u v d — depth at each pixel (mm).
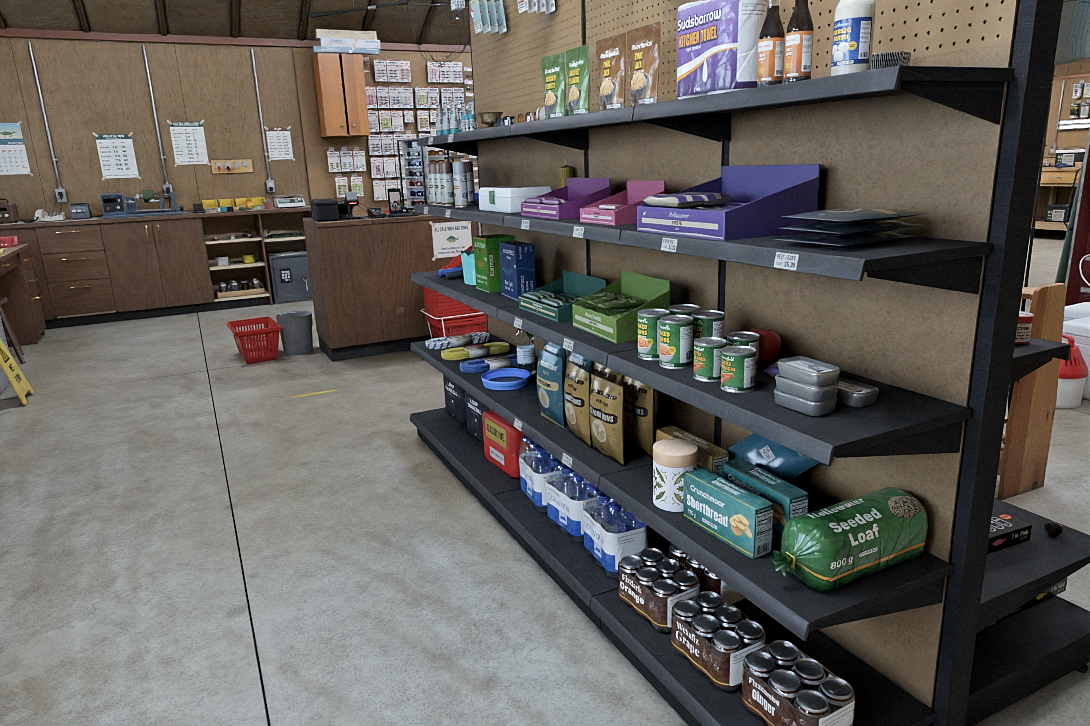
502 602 2124
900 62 1269
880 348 1484
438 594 2177
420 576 2275
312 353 5083
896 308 1436
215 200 6912
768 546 1463
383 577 2278
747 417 1351
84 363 5053
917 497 1458
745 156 1749
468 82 7710
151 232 6380
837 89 1158
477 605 2115
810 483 1717
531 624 2019
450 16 7174
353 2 6617
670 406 2191
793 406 1339
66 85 6282
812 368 1319
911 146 1357
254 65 6859
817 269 1196
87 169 6477
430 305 4701
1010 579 1561
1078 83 9191
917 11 1309
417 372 4516
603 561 2020
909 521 1384
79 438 3604
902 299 1421
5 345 4676
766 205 1456
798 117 1587
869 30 1187
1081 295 4940
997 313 1269
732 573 1415
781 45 1346
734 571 1413
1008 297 1273
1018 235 1247
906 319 1420
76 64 6282
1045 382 2570
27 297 5621
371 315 4849
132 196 6671
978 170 1252
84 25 6157
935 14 1280
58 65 6229
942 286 1235
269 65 6934
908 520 1384
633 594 1834
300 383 4381
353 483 2964
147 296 6474
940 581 1425
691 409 2098
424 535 2526
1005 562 1624
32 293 5745
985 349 1293
